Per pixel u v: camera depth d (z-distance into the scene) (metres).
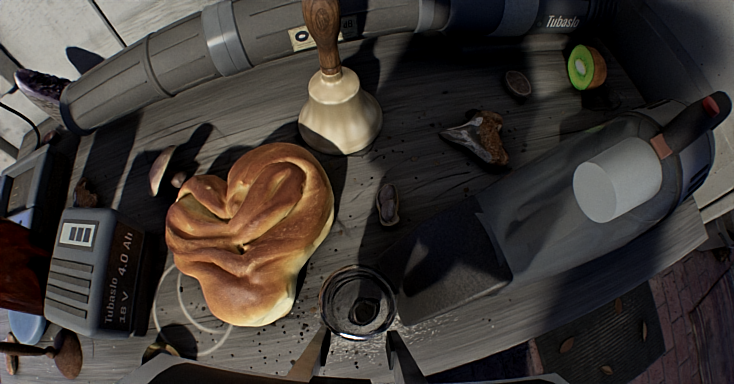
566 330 0.922
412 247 0.213
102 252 0.205
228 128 0.323
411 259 0.216
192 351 0.248
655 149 0.166
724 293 0.823
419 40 0.347
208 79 0.285
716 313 0.805
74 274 0.197
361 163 0.295
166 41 0.241
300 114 0.309
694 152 0.165
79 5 0.255
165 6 0.320
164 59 0.246
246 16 0.242
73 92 0.242
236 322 0.231
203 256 0.230
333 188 0.289
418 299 0.214
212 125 0.327
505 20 0.266
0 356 0.247
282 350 0.245
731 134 0.186
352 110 0.269
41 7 0.222
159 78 0.256
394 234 0.271
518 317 0.238
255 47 0.262
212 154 0.313
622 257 0.243
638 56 0.310
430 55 0.337
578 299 0.236
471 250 0.186
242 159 0.251
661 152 0.162
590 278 0.241
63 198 0.319
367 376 0.234
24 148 0.371
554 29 0.286
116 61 0.242
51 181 0.298
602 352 0.873
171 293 0.267
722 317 0.788
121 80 0.246
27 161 0.292
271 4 0.241
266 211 0.230
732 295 0.808
